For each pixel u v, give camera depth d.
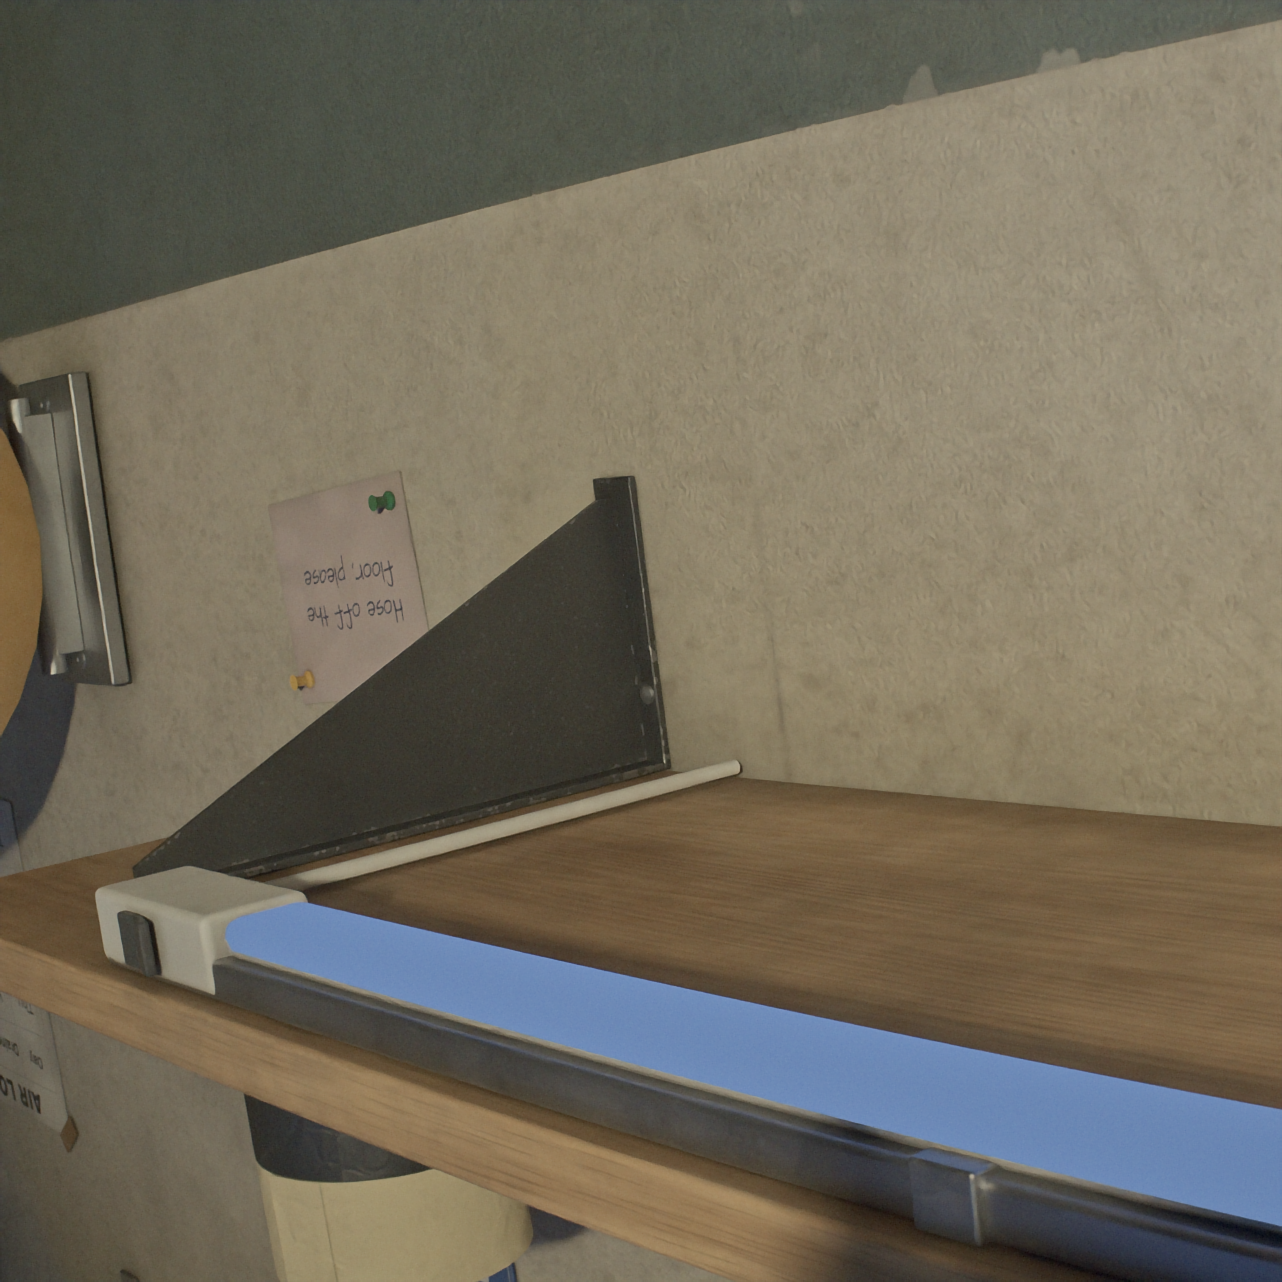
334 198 0.989
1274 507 0.617
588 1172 0.439
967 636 0.723
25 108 1.249
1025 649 0.704
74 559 1.249
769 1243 0.395
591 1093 0.446
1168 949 0.522
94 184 1.188
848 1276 0.379
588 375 0.861
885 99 0.710
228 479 1.114
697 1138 0.420
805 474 0.772
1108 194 0.645
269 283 1.048
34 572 1.196
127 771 1.278
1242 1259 0.316
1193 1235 0.324
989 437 0.700
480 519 0.937
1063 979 0.510
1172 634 0.655
